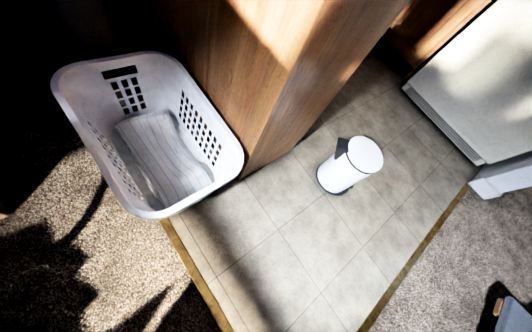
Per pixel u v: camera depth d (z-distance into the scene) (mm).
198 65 787
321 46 449
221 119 779
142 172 848
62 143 850
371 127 1409
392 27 1651
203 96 797
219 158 873
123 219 809
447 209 1301
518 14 1118
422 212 1238
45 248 718
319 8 350
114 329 681
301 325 828
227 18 542
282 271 888
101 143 710
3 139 805
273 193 1018
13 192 750
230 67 631
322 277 925
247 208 954
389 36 1686
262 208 973
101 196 815
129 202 589
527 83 1184
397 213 1183
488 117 1340
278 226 961
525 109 1226
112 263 744
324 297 894
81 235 755
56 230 739
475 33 1236
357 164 873
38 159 811
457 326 1019
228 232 890
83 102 755
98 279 718
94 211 788
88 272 717
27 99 882
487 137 1383
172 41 875
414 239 1145
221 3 535
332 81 659
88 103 776
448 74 1387
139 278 751
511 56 1182
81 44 1016
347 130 1333
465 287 1118
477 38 1238
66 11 898
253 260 873
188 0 643
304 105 687
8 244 697
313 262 940
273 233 942
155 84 903
